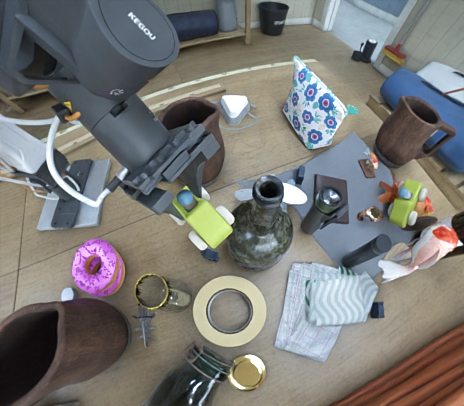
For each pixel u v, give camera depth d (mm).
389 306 382
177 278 414
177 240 449
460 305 377
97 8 87
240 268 425
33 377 234
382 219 471
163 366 336
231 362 337
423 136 417
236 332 348
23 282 392
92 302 297
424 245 317
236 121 585
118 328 304
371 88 1748
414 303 381
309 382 324
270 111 624
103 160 525
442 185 1213
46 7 93
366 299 380
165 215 473
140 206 482
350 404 290
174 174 181
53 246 431
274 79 706
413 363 321
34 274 400
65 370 206
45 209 459
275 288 408
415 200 389
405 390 272
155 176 169
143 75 119
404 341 349
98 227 457
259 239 320
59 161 373
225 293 403
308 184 511
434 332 355
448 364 286
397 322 366
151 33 111
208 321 356
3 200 486
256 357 342
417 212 417
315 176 506
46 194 496
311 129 518
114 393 311
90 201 178
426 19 1417
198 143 197
